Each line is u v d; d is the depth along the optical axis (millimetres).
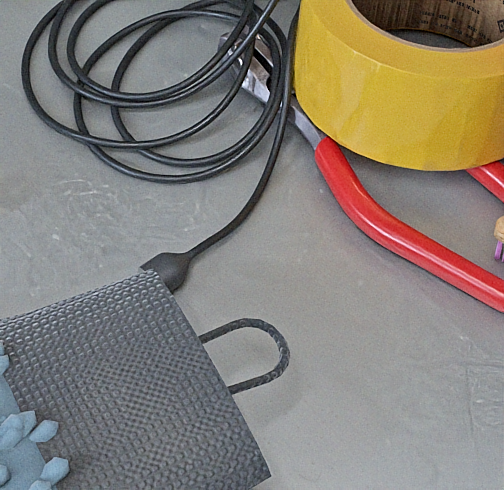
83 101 625
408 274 565
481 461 515
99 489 465
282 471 515
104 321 504
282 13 654
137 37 648
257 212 586
